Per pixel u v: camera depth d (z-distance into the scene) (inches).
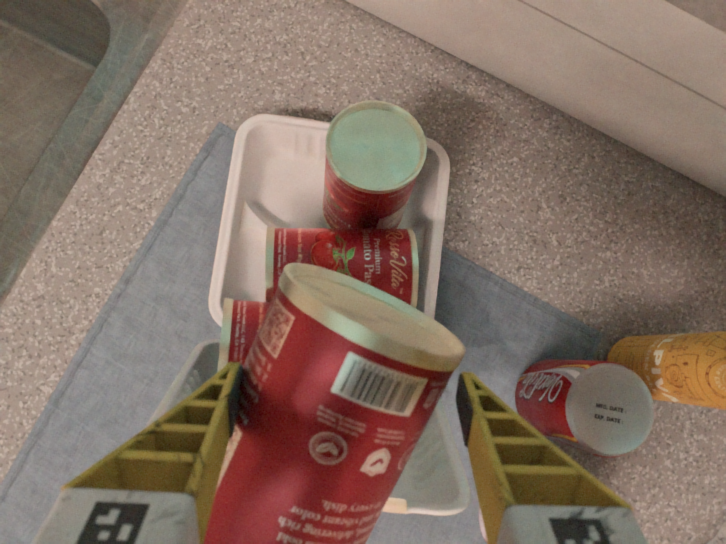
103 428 19.59
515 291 21.35
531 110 22.44
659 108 19.53
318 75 21.98
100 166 20.87
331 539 7.98
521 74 21.48
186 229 20.75
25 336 19.84
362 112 17.37
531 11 18.18
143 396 19.83
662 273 21.92
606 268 21.78
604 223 22.02
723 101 17.76
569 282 21.59
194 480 6.19
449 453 14.20
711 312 21.85
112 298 20.22
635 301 21.68
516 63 21.01
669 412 21.19
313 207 21.17
